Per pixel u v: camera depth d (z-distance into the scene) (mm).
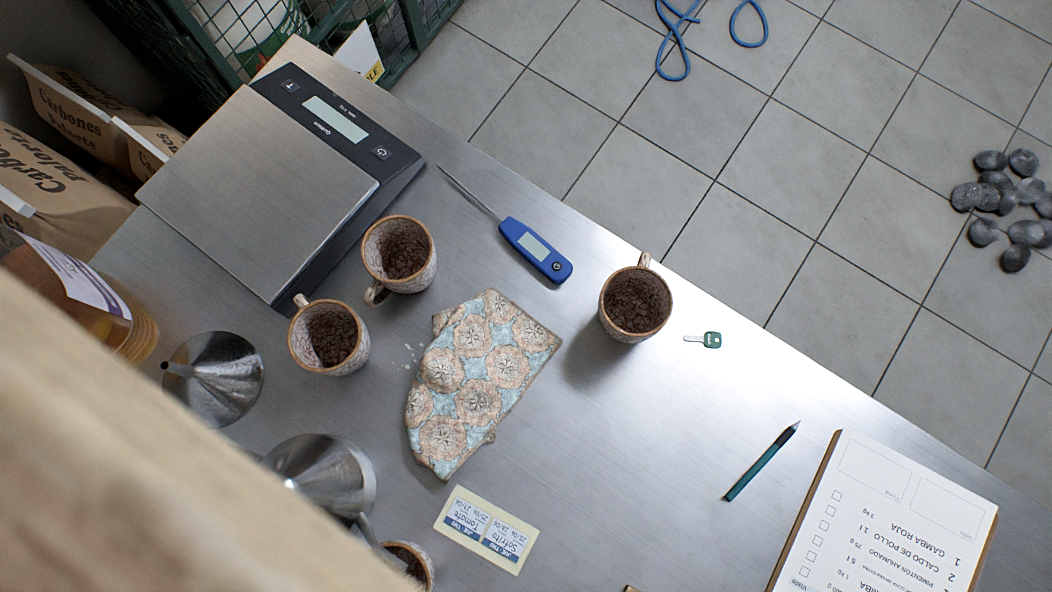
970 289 1859
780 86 2022
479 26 2072
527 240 920
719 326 908
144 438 51
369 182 879
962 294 1855
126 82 1763
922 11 2094
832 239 1895
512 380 882
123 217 1337
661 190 1932
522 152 1961
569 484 854
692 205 1920
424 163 956
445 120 1987
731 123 1989
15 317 58
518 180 962
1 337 51
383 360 894
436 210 950
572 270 914
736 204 1921
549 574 826
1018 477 1728
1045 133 1986
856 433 868
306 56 1014
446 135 980
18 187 1185
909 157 1963
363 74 1787
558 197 1925
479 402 866
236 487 55
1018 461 1739
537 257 914
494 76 2026
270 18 1554
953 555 830
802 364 895
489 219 947
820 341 1819
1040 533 840
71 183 1274
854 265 1875
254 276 845
